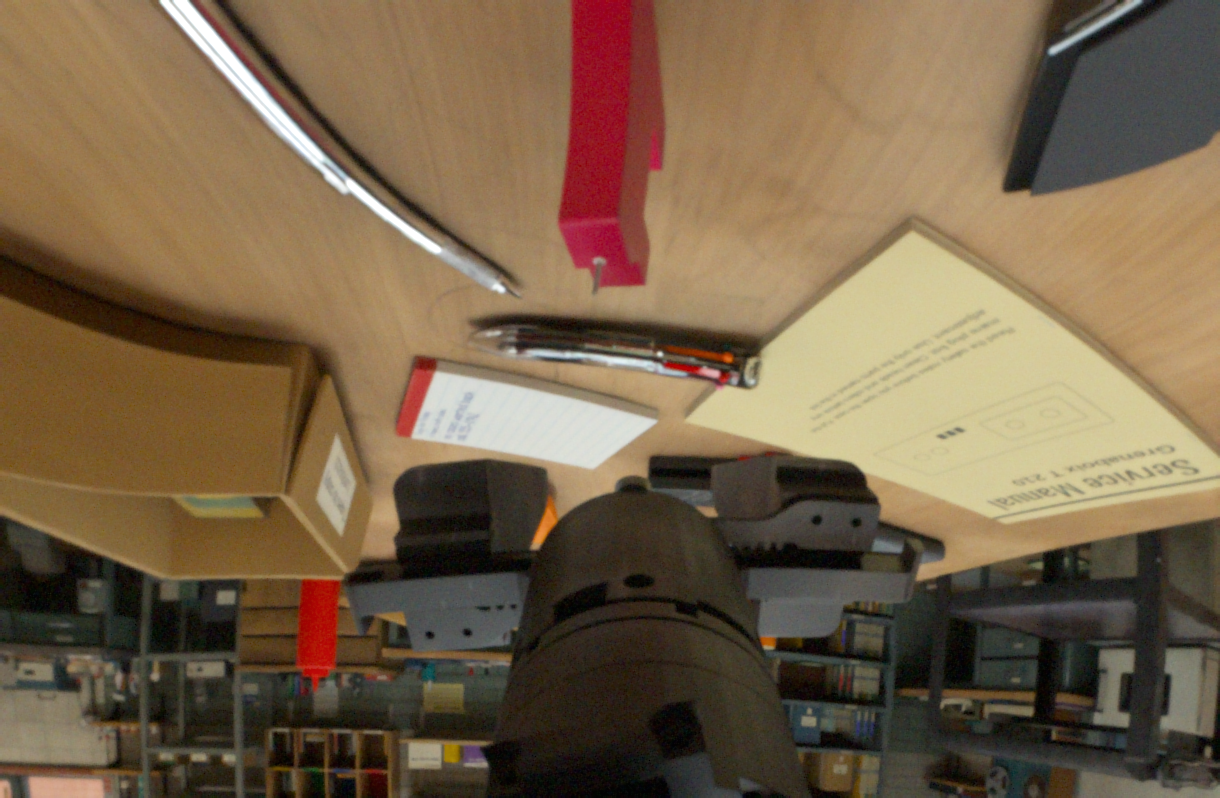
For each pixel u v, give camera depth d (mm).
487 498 164
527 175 150
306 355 239
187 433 217
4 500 242
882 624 3388
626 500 141
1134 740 1125
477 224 171
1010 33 112
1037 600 1335
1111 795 2657
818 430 346
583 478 477
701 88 123
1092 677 2367
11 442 196
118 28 129
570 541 132
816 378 281
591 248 104
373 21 118
